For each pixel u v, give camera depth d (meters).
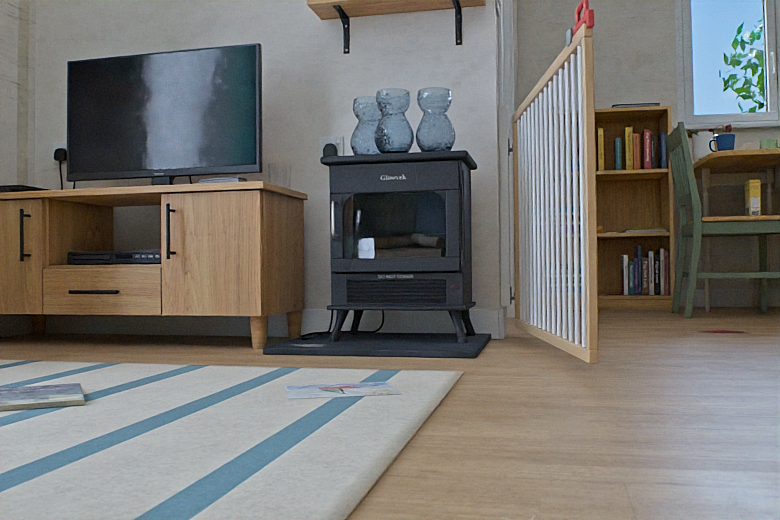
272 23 2.579
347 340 2.204
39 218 2.297
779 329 2.582
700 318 3.165
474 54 2.419
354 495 0.746
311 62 2.546
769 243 3.485
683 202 3.406
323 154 2.501
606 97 4.148
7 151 2.650
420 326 2.439
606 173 3.829
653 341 2.251
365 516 0.699
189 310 2.177
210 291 2.162
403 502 0.740
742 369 1.624
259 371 1.656
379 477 0.822
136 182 2.696
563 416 1.153
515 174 2.446
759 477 0.800
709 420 1.101
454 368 1.716
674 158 3.469
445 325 2.420
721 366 1.679
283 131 2.567
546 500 0.739
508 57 3.403
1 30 2.616
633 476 0.817
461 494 0.764
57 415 1.162
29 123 2.767
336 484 0.785
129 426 1.080
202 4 2.641
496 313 2.383
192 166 2.383
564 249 1.768
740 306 3.967
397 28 2.478
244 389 1.410
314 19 2.544
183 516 0.684
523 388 1.423
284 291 2.312
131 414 1.170
